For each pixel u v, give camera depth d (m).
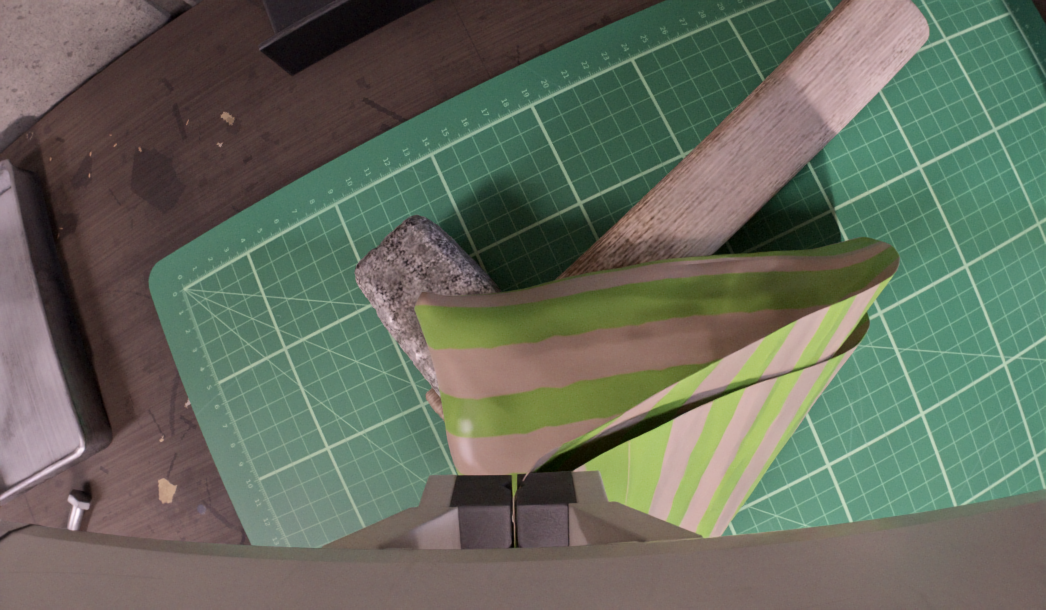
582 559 0.074
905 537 0.072
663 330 0.247
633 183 0.313
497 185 0.319
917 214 0.299
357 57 0.333
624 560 0.073
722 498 0.228
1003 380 0.291
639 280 0.251
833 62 0.272
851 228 0.303
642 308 0.246
